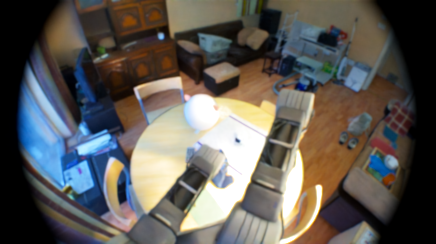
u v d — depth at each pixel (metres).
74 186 1.434
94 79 2.088
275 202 0.358
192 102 1.206
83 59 1.800
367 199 1.075
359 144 2.251
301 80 2.877
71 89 2.396
